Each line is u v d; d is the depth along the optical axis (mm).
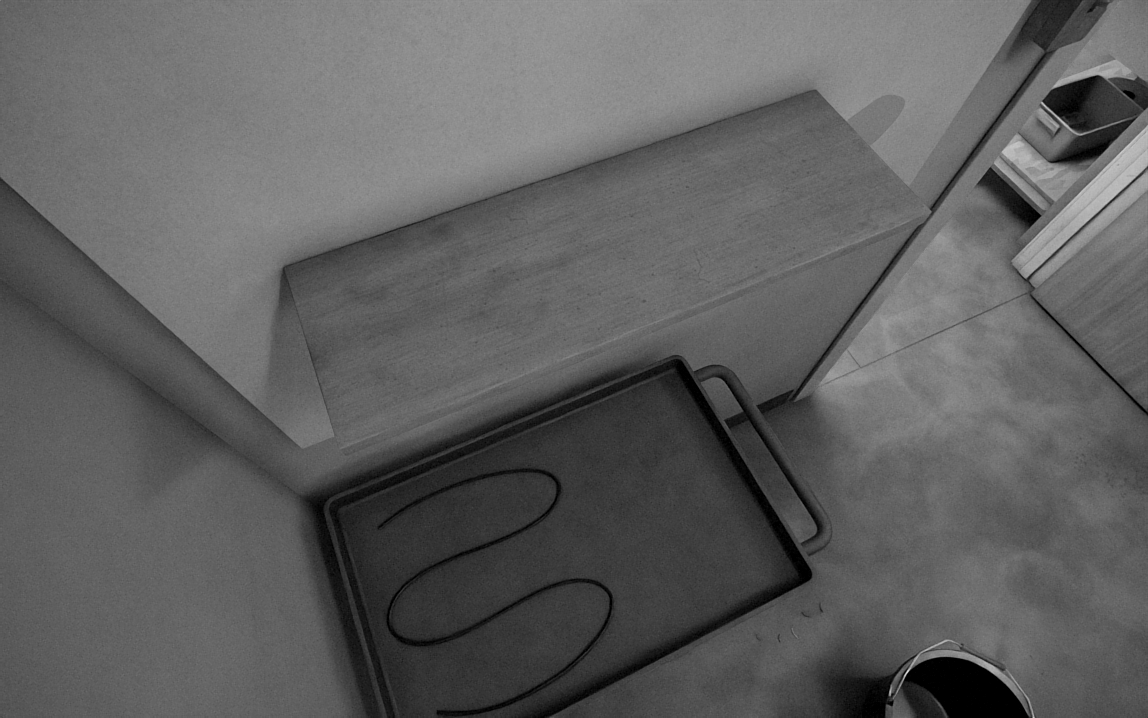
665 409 1098
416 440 1058
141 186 452
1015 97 958
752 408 1065
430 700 884
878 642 1628
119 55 379
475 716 875
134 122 414
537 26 483
